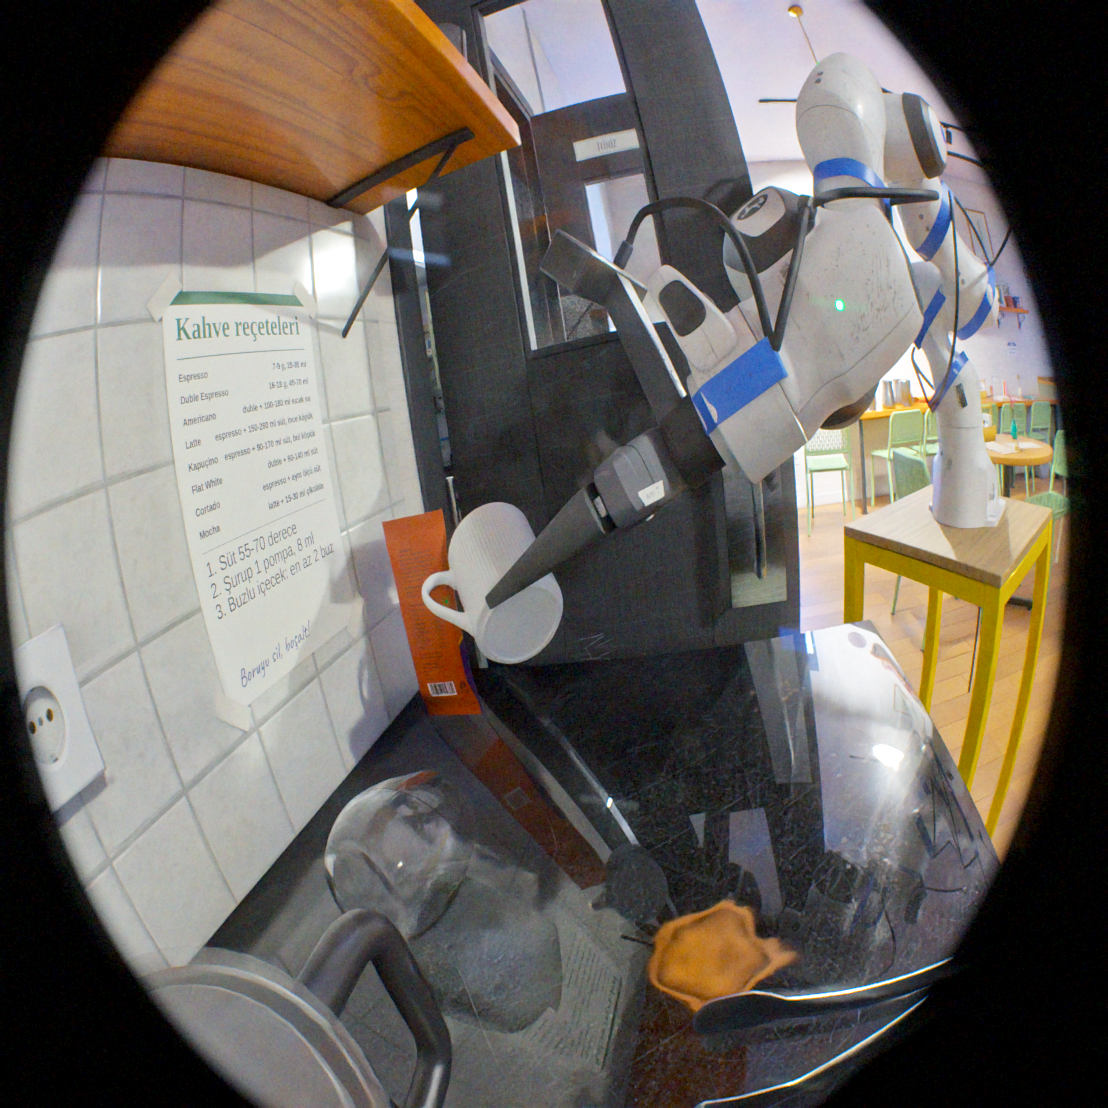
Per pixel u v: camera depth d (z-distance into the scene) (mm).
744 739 417
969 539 562
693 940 248
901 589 2445
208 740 323
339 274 547
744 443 285
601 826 371
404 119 405
